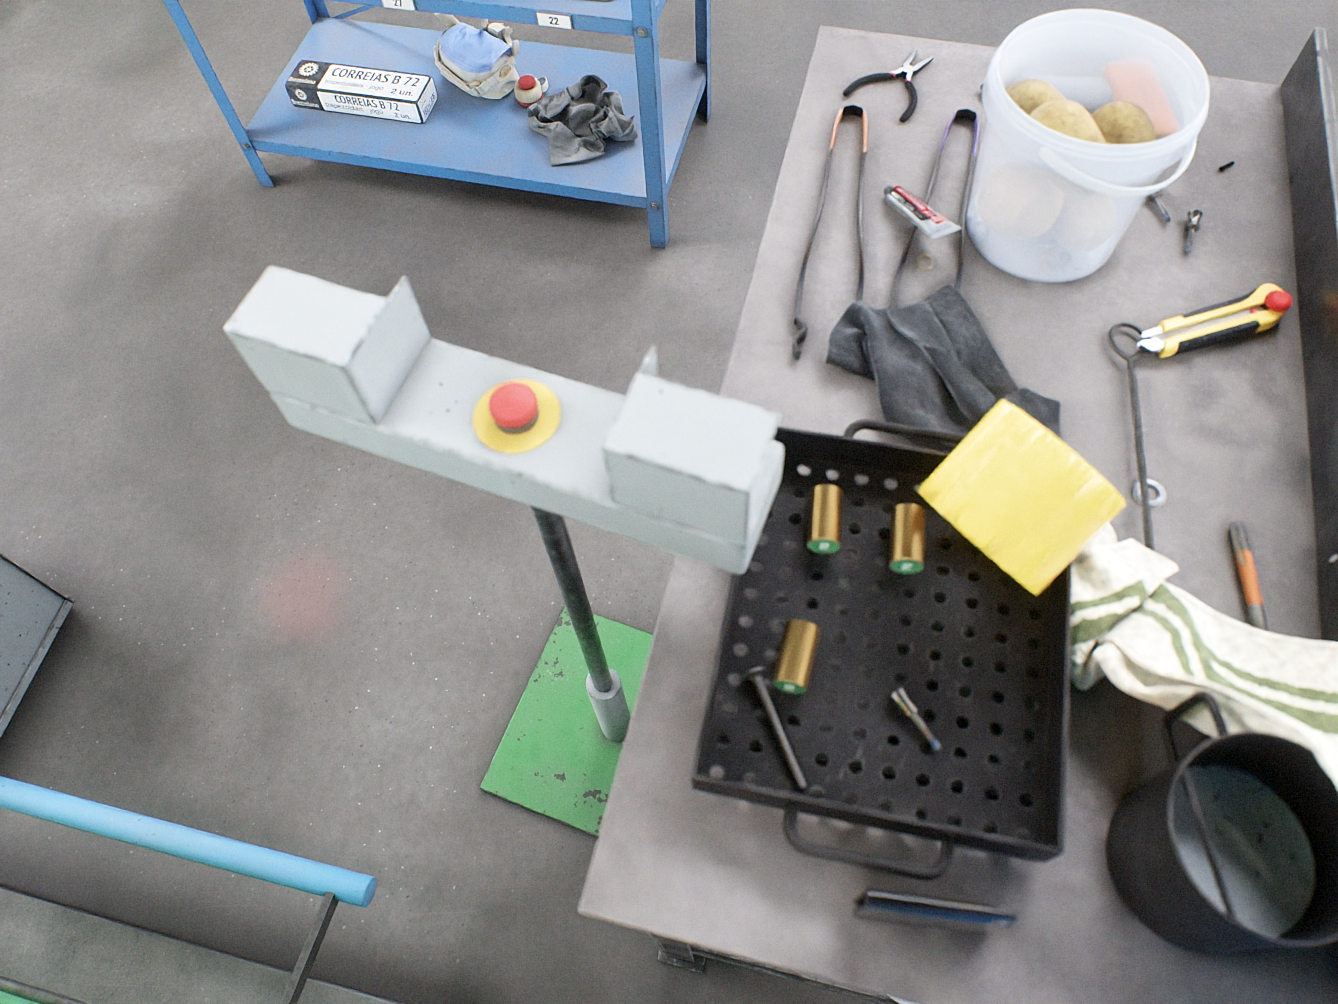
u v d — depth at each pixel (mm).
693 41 2468
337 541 1826
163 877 1548
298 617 1756
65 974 1462
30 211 2291
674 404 690
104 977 1458
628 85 2190
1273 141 1114
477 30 2165
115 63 2543
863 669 836
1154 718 804
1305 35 2383
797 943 736
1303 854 695
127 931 1489
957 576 854
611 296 2079
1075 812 772
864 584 855
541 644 1710
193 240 2217
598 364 1994
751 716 804
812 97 1182
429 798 1591
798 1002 1423
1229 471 911
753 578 863
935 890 749
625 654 1681
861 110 1151
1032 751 779
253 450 1933
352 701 1676
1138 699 812
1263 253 1035
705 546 748
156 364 2049
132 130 2411
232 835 1576
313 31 2341
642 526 760
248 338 742
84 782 1628
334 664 1709
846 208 1092
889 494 896
